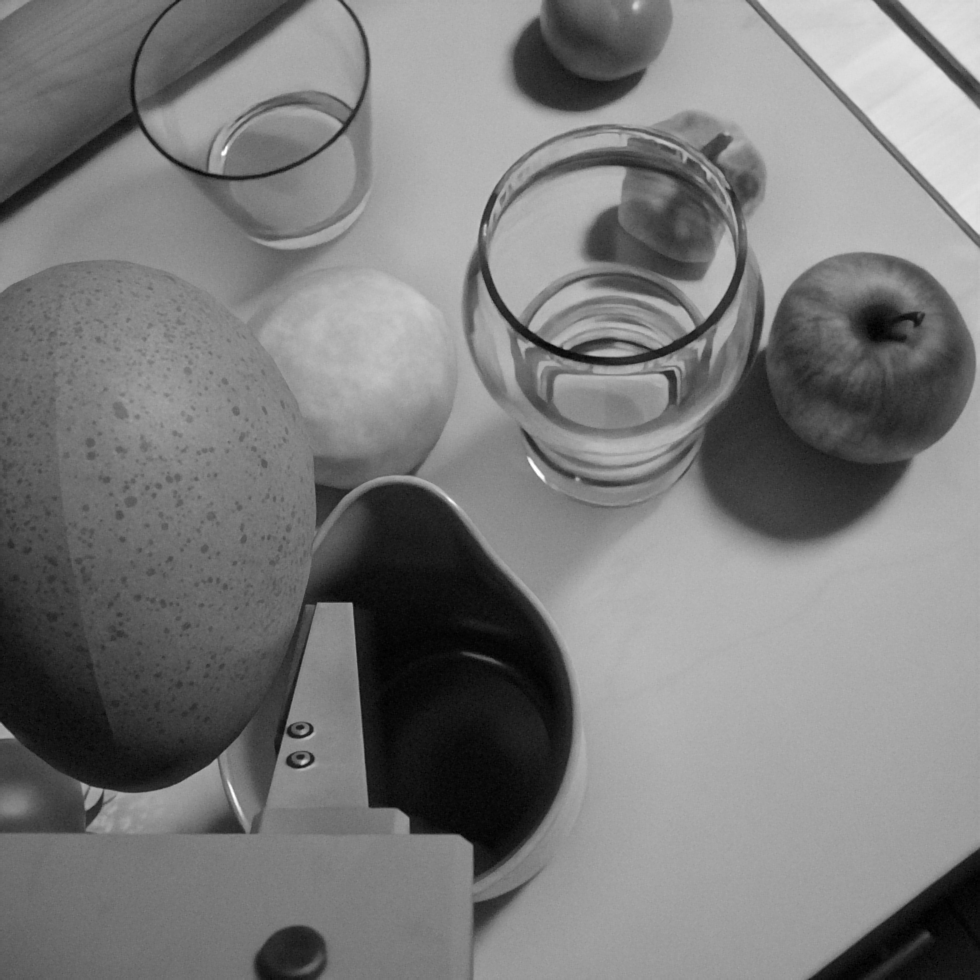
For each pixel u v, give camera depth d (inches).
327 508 19.44
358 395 18.08
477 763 17.83
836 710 17.91
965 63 21.04
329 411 18.09
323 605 8.13
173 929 4.96
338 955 4.85
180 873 5.20
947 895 49.70
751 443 19.25
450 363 19.00
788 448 19.18
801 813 17.51
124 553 6.72
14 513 6.67
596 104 21.33
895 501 18.80
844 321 17.22
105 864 5.24
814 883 17.22
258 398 7.32
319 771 6.61
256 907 5.05
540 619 13.29
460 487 19.38
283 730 7.11
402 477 13.44
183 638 6.96
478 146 21.25
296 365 18.15
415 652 18.28
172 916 5.01
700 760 17.84
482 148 21.23
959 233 20.08
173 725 7.17
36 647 6.82
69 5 20.11
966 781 17.48
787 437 19.23
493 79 21.64
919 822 17.36
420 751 17.95
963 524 18.61
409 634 17.48
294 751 6.76
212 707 7.27
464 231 20.76
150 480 6.75
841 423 17.27
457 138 21.33
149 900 5.08
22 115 20.01
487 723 18.00
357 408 18.08
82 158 21.77
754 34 21.52
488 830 17.54
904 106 20.87
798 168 20.66
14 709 7.10
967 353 17.11
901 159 20.62
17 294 7.26
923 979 48.83
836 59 21.25
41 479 6.66
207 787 18.24
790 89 21.13
